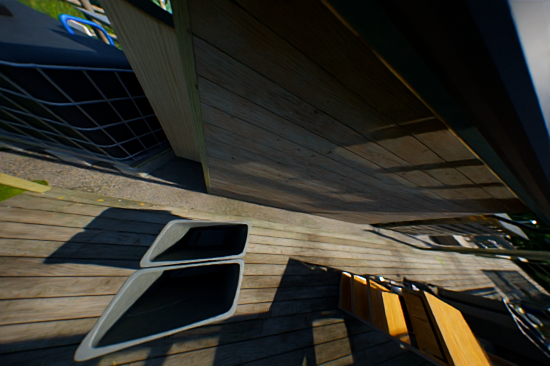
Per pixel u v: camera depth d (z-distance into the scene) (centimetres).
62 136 87.0
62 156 112.3
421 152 64.0
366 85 40.2
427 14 15.9
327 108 48.0
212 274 101.8
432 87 29.4
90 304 77.7
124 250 98.3
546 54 17.2
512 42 16.4
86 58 68.8
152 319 49.9
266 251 145.3
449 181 85.7
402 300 168.0
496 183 82.7
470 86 22.2
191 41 34.5
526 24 15.1
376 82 39.2
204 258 62.1
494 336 159.1
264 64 37.8
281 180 107.6
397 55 25.2
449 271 302.7
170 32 64.6
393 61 26.1
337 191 118.1
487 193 95.9
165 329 44.7
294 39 32.6
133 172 130.5
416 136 55.7
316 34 31.4
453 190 96.4
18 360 60.5
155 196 132.8
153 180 142.6
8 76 54.2
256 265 131.4
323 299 138.1
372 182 96.5
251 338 97.1
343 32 30.8
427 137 55.6
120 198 118.7
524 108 23.3
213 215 146.0
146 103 106.7
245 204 175.2
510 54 17.4
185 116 110.5
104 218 105.2
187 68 40.3
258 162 85.9
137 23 62.8
